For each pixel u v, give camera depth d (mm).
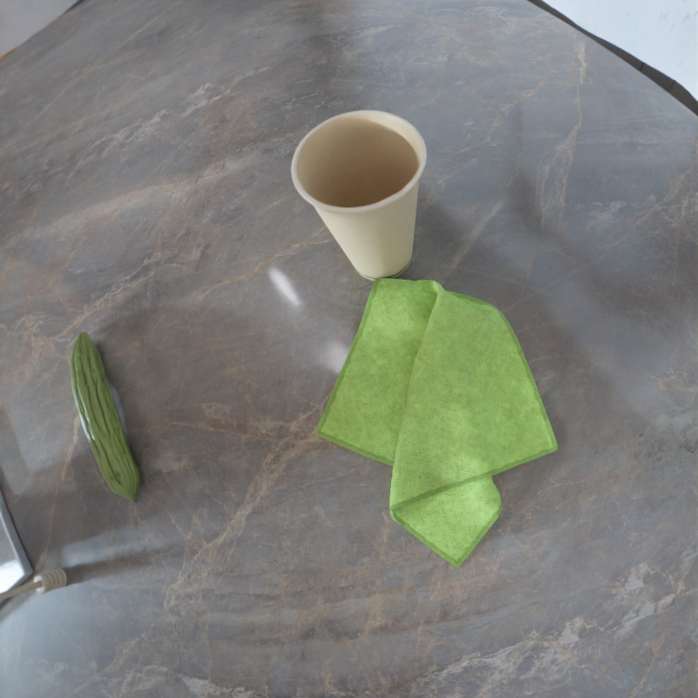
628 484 310
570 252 371
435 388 323
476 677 266
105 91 467
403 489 300
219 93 446
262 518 305
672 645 267
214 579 289
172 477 313
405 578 292
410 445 312
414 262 368
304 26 484
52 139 444
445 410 320
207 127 428
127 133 434
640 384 334
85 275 373
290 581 290
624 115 426
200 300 361
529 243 373
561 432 324
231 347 347
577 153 406
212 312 357
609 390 333
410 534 302
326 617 282
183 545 296
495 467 305
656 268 366
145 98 454
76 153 430
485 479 303
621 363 340
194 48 483
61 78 490
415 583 291
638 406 328
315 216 384
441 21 480
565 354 343
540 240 374
